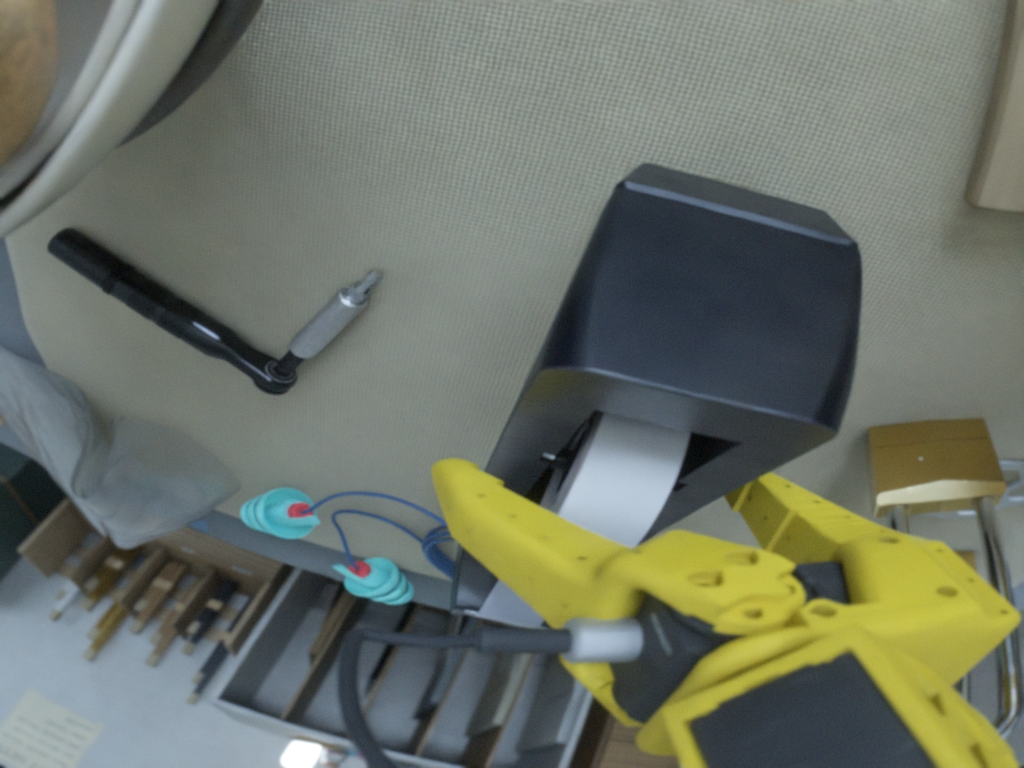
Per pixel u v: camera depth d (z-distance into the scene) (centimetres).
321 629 158.1
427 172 19.0
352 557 34.8
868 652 6.3
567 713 142.6
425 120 18.0
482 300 21.0
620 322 11.9
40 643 161.4
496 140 18.0
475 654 204.2
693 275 12.9
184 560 200.3
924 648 8.1
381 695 180.3
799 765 5.1
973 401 19.3
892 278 17.6
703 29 15.1
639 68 16.0
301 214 20.8
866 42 14.3
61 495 217.2
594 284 12.5
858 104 15.2
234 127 19.5
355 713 6.9
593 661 9.7
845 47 14.5
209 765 135.6
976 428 19.1
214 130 19.7
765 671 7.0
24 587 181.5
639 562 10.1
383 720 170.1
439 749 160.4
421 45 16.8
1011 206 14.6
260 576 191.7
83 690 149.4
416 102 17.8
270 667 175.6
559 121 17.3
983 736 5.3
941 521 23.0
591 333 11.7
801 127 15.9
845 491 22.9
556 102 17.0
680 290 12.6
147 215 22.4
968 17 13.2
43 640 163.2
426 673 192.8
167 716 150.6
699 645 8.5
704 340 11.8
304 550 35.9
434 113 17.9
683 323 12.1
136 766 126.1
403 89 17.6
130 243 23.5
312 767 145.1
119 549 197.8
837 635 6.9
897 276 17.5
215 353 23.7
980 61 13.7
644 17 15.3
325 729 160.6
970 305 17.4
